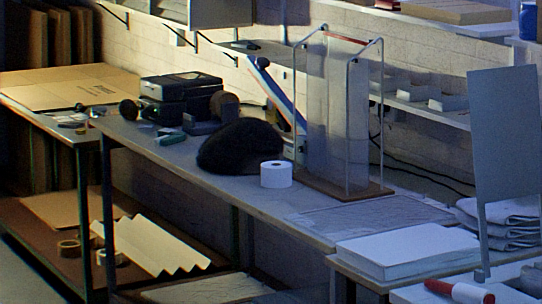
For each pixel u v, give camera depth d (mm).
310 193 3780
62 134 4852
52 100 5415
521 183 3124
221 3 4994
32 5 6741
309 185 3840
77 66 6233
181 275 5165
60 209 5918
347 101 3667
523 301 2928
